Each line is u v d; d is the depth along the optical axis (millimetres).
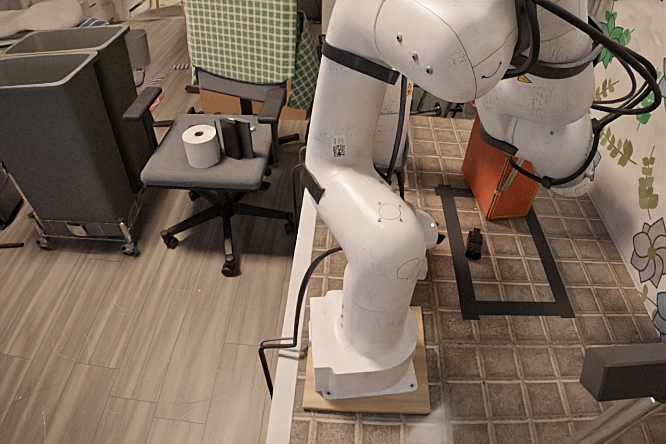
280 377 565
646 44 668
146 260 1796
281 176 2253
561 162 438
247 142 1532
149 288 1688
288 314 642
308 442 499
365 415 527
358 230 392
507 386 558
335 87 392
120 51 1556
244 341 1536
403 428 515
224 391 1388
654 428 501
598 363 240
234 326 1581
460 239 765
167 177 1503
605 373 232
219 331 1561
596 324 632
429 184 878
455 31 252
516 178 731
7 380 1330
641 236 684
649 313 644
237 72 1660
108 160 1556
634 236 704
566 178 464
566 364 581
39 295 1619
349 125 421
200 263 1800
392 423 520
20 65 1395
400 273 389
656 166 649
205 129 1517
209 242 1891
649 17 653
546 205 843
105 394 1340
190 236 1913
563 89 341
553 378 565
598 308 655
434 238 657
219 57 1651
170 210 2034
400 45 287
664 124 628
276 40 1514
